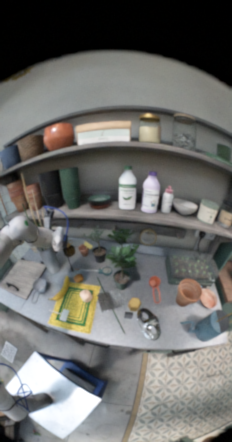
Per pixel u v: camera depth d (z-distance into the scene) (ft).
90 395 1.149
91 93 0.803
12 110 0.744
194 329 1.453
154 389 2.382
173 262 2.403
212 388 1.724
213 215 1.471
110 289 2.207
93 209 1.883
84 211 1.841
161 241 2.677
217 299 1.851
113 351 3.541
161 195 2.010
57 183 1.734
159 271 2.471
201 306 1.812
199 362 2.760
